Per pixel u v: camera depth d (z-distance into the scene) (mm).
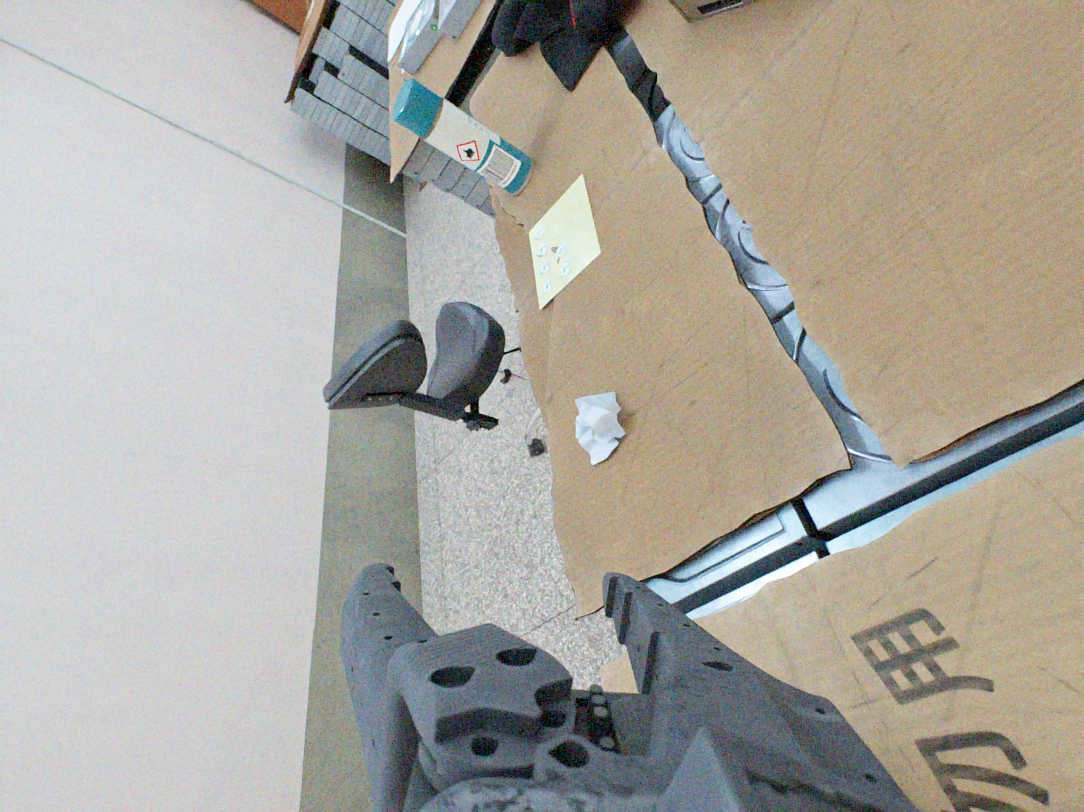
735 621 364
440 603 2492
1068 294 274
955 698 271
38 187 2616
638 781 61
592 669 1722
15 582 1788
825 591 328
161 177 3109
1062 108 299
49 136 2813
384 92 3735
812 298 378
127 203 2871
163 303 2671
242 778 1858
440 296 3447
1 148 2615
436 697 71
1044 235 289
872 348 338
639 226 544
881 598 305
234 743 1896
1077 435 267
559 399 567
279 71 4510
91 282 2509
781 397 376
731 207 477
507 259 750
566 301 605
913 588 295
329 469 2710
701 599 417
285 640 2168
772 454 370
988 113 326
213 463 2383
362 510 2695
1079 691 241
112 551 1989
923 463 312
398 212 4413
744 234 454
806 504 356
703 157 517
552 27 802
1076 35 304
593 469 500
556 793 59
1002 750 254
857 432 346
